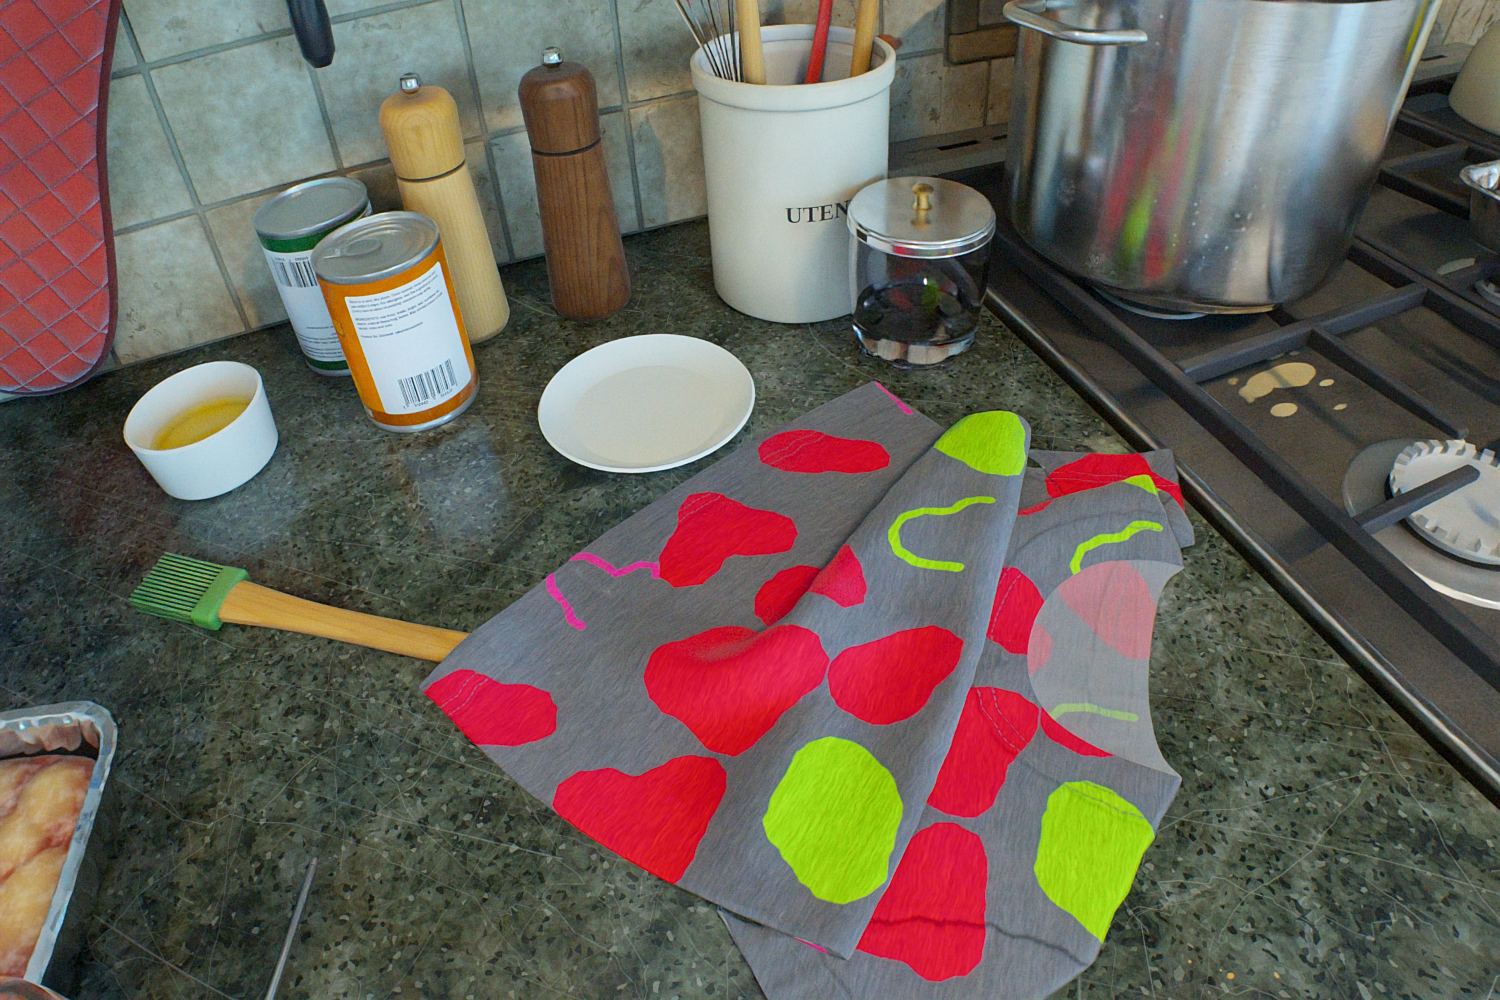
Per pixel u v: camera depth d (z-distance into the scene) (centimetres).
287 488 51.7
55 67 46.6
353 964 30.7
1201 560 42.1
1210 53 42.1
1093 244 52.2
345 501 50.5
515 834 34.6
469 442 53.6
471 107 61.1
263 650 42.5
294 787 36.6
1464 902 28.7
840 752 35.4
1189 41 42.3
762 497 47.8
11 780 33.9
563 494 49.6
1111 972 28.4
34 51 45.8
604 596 43.6
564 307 62.1
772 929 30.8
